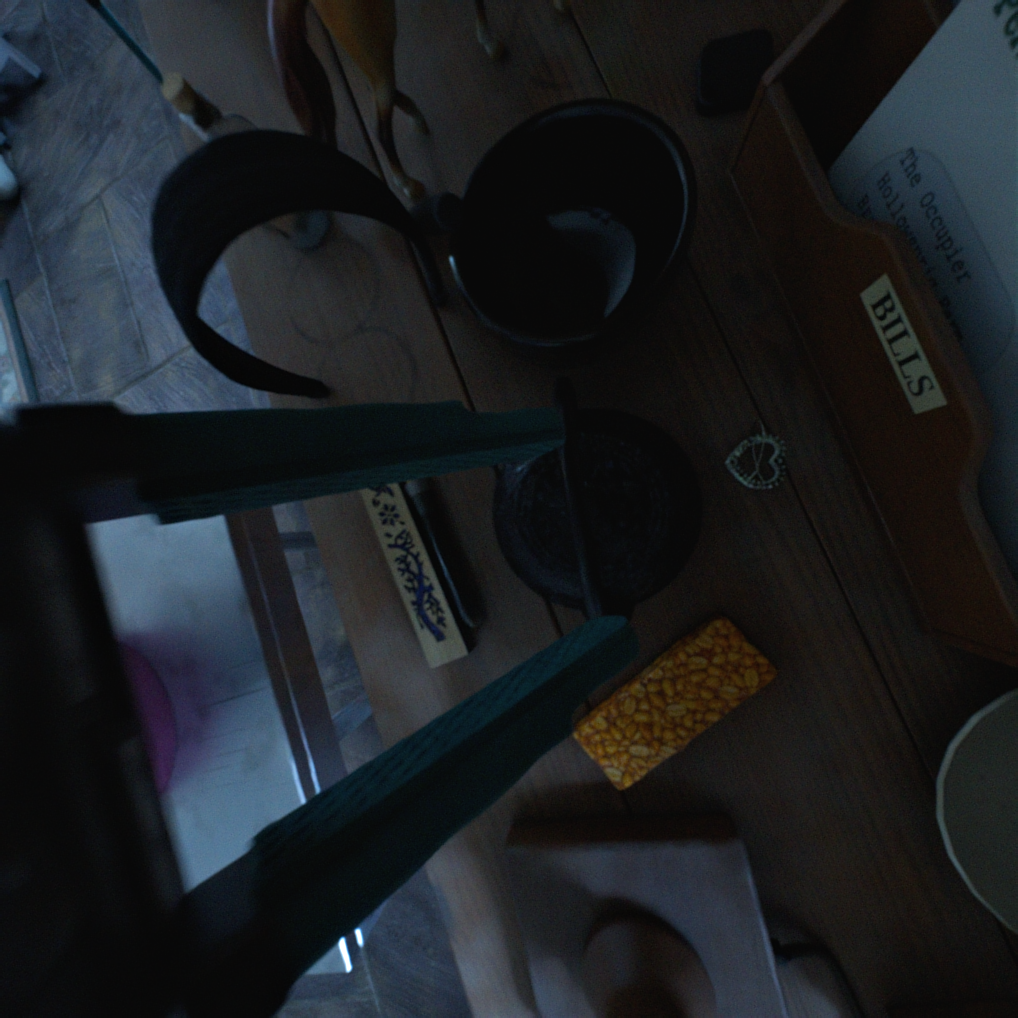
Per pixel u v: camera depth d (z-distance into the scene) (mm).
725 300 226
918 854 201
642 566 175
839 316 179
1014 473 152
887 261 147
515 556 208
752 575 221
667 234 192
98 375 1571
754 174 199
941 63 133
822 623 212
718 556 225
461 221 169
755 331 222
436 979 1184
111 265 1555
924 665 201
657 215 198
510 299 237
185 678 324
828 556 212
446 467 95
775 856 217
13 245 1707
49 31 1665
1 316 1704
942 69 133
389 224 181
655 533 173
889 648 205
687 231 166
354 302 287
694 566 229
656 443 190
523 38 257
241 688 309
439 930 1183
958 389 139
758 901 197
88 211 1593
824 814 211
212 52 323
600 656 99
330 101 217
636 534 175
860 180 169
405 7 279
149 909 50
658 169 182
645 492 174
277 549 356
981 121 128
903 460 173
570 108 179
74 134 1617
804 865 214
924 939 200
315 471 69
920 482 168
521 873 226
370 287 284
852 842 208
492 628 259
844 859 209
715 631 212
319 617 1300
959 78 130
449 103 270
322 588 1298
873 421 181
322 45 296
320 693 346
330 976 1277
